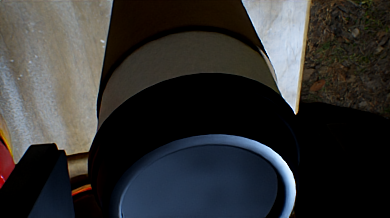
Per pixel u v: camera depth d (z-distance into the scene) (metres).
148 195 0.131
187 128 0.115
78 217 0.315
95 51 0.229
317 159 0.103
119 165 0.120
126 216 0.136
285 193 0.134
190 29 0.136
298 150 0.139
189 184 0.130
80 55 0.229
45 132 0.259
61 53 0.227
